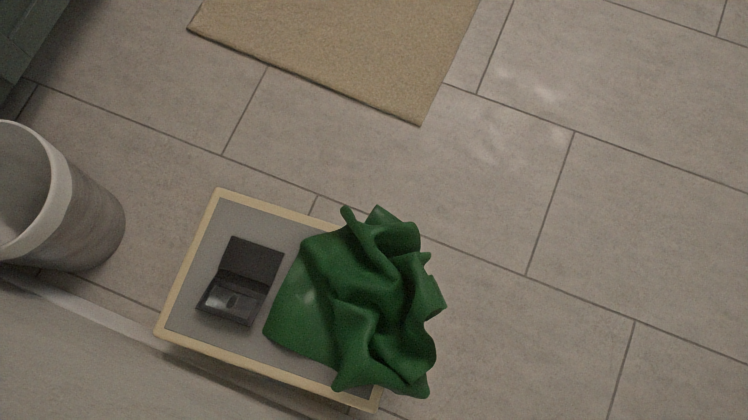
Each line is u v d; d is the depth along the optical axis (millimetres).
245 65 1062
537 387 899
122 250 965
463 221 975
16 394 381
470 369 907
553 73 1053
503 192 989
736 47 1065
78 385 467
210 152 1014
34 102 1043
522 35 1075
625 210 979
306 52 1058
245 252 754
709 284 942
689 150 1008
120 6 1099
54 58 1068
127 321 894
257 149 1015
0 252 717
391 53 1060
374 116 1031
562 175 997
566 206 981
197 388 668
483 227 972
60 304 851
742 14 1085
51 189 732
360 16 1082
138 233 973
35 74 1059
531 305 935
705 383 899
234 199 780
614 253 958
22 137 797
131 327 864
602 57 1061
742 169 998
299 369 716
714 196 985
